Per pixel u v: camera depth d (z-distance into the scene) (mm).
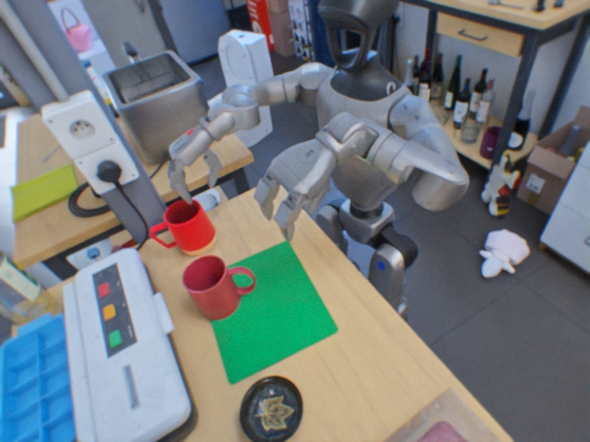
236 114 716
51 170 1141
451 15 1700
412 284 1694
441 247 1810
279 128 2783
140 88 1180
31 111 3709
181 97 981
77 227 932
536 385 1332
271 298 696
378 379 569
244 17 4048
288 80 829
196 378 614
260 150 2621
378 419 531
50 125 600
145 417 505
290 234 559
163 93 954
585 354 1378
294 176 519
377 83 714
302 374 592
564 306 1515
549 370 1360
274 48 3794
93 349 591
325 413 547
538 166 1727
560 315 1492
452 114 2291
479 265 1708
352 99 731
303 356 612
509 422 1267
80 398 541
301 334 636
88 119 624
